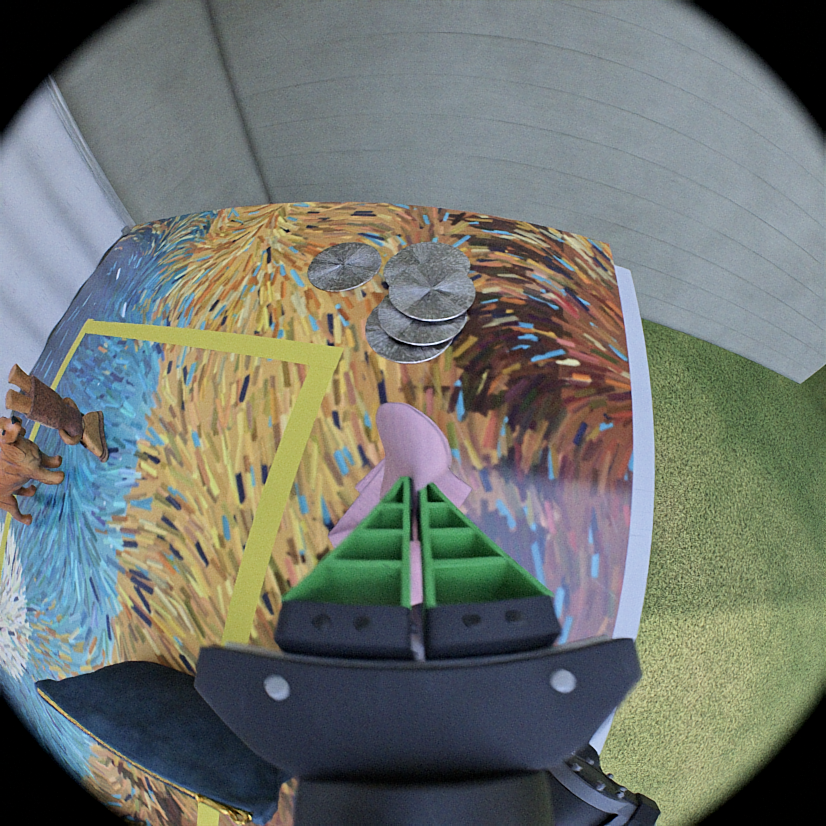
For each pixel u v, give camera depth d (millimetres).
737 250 837
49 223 359
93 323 445
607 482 301
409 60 656
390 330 369
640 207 908
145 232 560
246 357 379
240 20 480
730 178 618
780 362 1170
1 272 284
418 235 455
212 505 307
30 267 351
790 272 748
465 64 642
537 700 55
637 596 254
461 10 470
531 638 73
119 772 144
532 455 317
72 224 426
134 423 351
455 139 906
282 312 405
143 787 142
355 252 440
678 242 957
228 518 301
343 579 99
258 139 972
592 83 579
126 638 238
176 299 438
